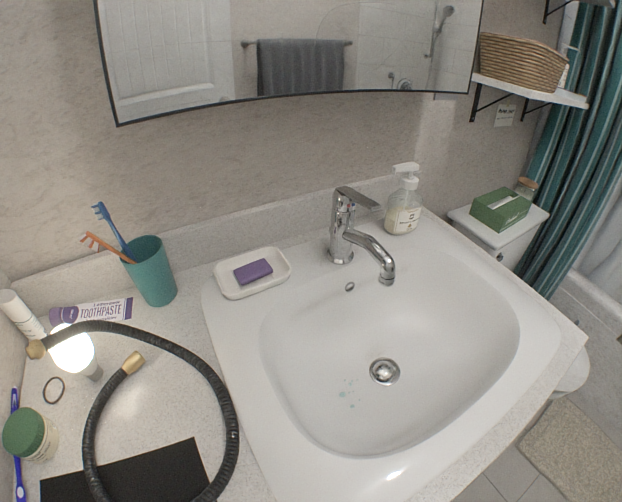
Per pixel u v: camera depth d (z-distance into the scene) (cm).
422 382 48.7
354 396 46.9
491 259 56.5
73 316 38.5
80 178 35.1
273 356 43.6
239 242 54.5
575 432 88.6
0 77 20.9
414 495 24.2
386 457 27.1
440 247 57.4
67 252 39.3
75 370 27.2
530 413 30.5
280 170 53.4
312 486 24.5
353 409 44.6
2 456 18.6
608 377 89.6
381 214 68.7
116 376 31.5
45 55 23.4
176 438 28.2
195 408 31.6
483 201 83.8
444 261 56.2
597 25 55.5
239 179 50.2
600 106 67.4
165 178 43.0
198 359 35.7
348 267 52.5
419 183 76.1
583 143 76.6
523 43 44.8
